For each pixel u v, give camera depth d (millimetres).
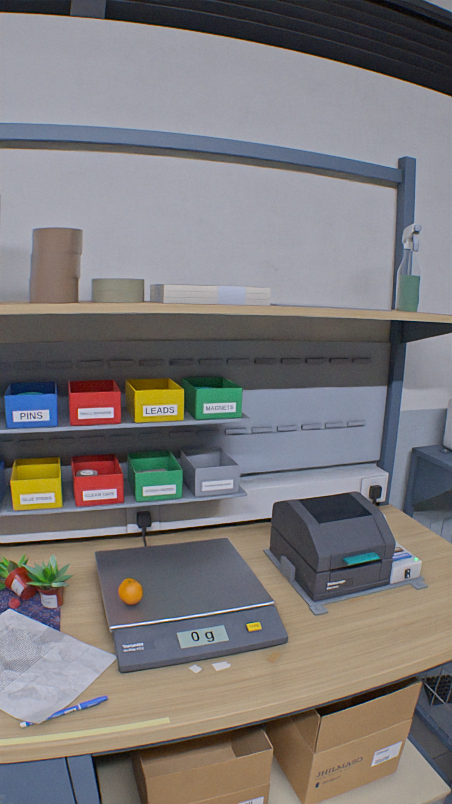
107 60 1074
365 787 1212
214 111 1190
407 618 989
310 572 1058
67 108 1073
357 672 831
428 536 1365
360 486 1493
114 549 1152
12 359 1142
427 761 1308
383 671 831
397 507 1667
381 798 1170
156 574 1057
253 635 897
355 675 823
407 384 1569
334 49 1315
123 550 1150
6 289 1124
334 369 1438
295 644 912
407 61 1405
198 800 1016
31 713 689
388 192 1403
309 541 1061
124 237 1192
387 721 1169
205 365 1308
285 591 1096
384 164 1380
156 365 1265
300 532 1101
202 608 943
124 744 679
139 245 1208
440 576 1152
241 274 1312
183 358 1284
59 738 650
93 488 1110
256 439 1403
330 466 1535
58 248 898
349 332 1457
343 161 1300
